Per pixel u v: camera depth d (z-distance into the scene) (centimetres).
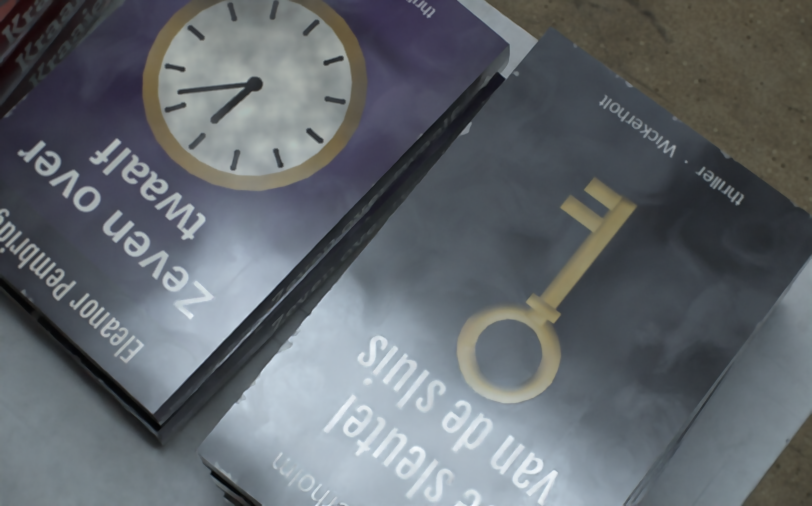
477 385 65.1
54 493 74.1
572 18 157.0
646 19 157.1
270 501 63.7
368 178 72.8
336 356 65.3
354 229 74.9
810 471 145.7
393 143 73.3
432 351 65.4
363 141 73.3
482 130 68.0
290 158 73.0
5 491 74.1
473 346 65.5
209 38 74.5
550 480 64.1
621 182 67.5
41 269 71.5
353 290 66.0
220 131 73.3
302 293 74.8
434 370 65.2
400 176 75.3
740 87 155.4
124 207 72.3
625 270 66.5
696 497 74.5
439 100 73.9
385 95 73.9
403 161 73.7
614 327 65.8
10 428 74.8
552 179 67.4
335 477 64.0
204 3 74.9
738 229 67.0
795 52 156.5
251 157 73.0
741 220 67.1
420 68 74.3
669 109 154.7
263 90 73.8
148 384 70.2
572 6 157.3
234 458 64.2
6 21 72.1
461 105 74.9
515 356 65.4
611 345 65.6
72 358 75.4
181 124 73.3
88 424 74.9
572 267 66.5
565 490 64.0
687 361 65.5
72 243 71.8
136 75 73.9
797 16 157.5
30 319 76.2
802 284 77.3
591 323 65.8
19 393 75.3
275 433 64.4
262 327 73.7
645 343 65.7
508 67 80.0
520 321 65.8
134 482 74.3
